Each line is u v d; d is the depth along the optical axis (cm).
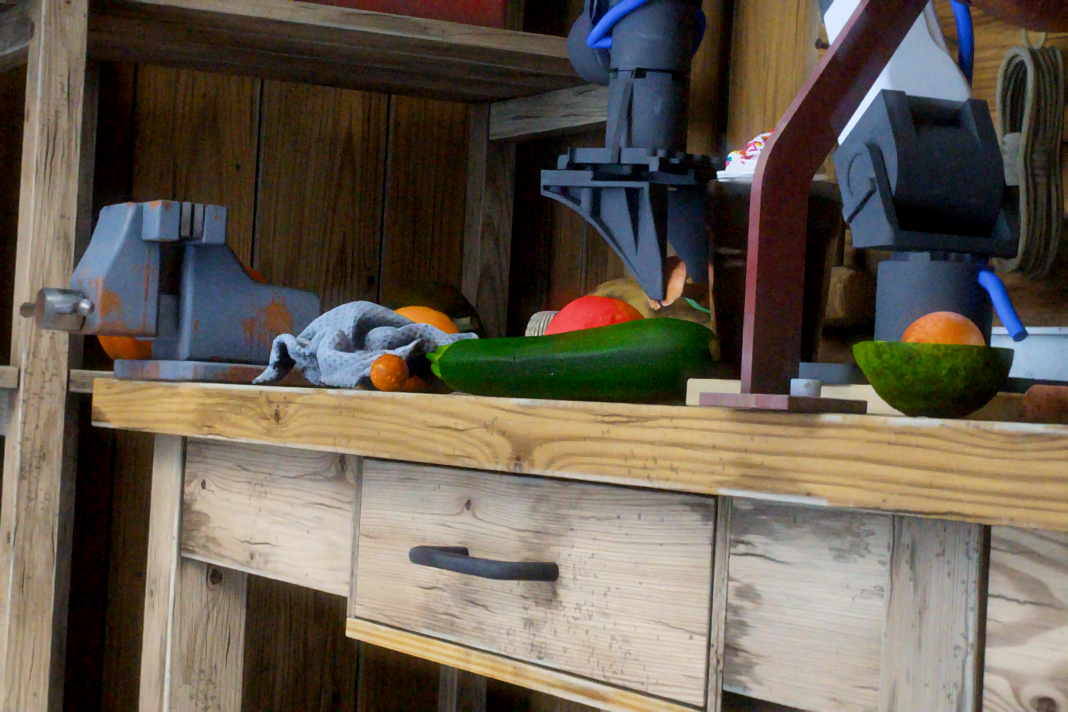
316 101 249.7
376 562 148.0
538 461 120.2
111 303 170.8
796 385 99.5
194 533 178.4
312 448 147.1
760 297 101.7
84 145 232.0
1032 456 86.0
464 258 249.6
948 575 96.3
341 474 154.0
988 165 129.8
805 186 102.7
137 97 240.9
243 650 183.5
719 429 105.1
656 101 165.9
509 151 248.2
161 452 184.8
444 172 256.4
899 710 98.7
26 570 190.4
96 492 239.2
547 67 219.0
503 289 248.0
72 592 238.1
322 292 250.1
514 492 131.9
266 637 247.5
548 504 128.2
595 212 166.3
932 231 130.5
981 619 94.8
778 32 217.7
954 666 95.6
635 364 144.2
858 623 102.5
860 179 130.2
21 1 199.8
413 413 134.0
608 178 166.1
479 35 208.5
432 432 131.6
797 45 214.8
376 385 153.8
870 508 94.7
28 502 190.4
